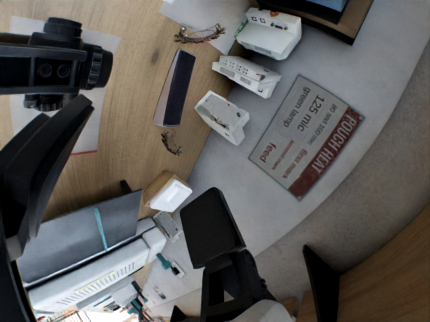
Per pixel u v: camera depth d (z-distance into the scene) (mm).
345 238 239
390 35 90
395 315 62
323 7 110
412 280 73
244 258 64
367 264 191
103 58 83
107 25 88
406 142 136
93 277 220
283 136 274
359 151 193
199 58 202
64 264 186
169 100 198
